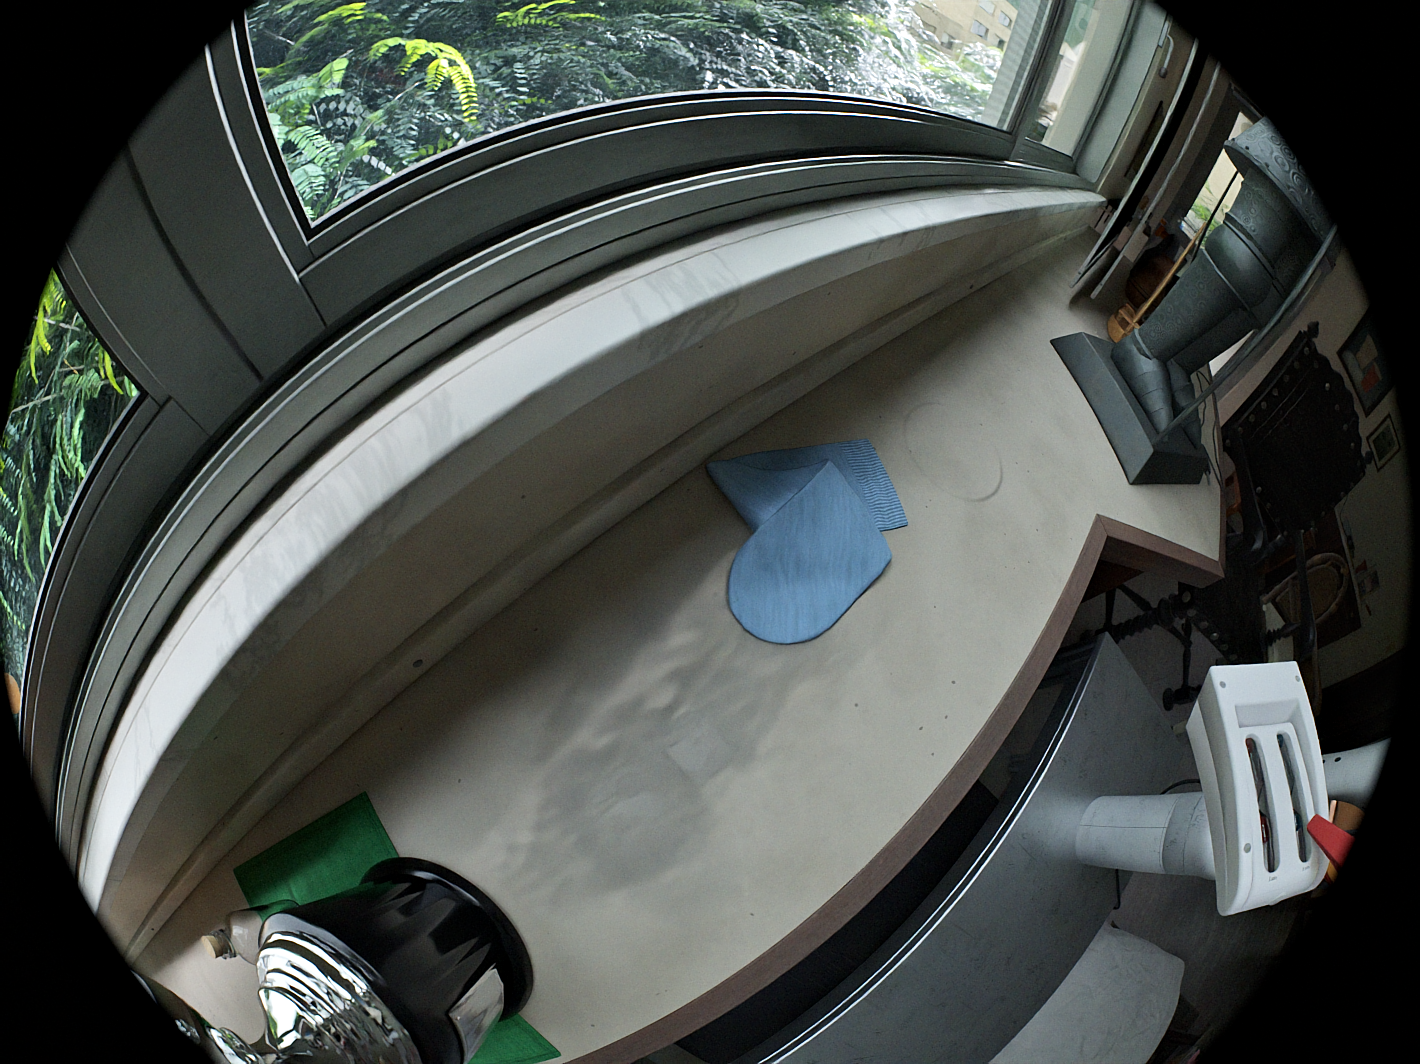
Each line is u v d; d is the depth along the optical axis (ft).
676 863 0.665
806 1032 0.857
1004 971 0.872
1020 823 1.128
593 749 0.737
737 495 0.896
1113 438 1.127
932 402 1.105
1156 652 3.429
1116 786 1.154
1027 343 1.303
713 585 0.869
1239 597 2.064
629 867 0.656
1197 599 2.025
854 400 1.078
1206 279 0.564
